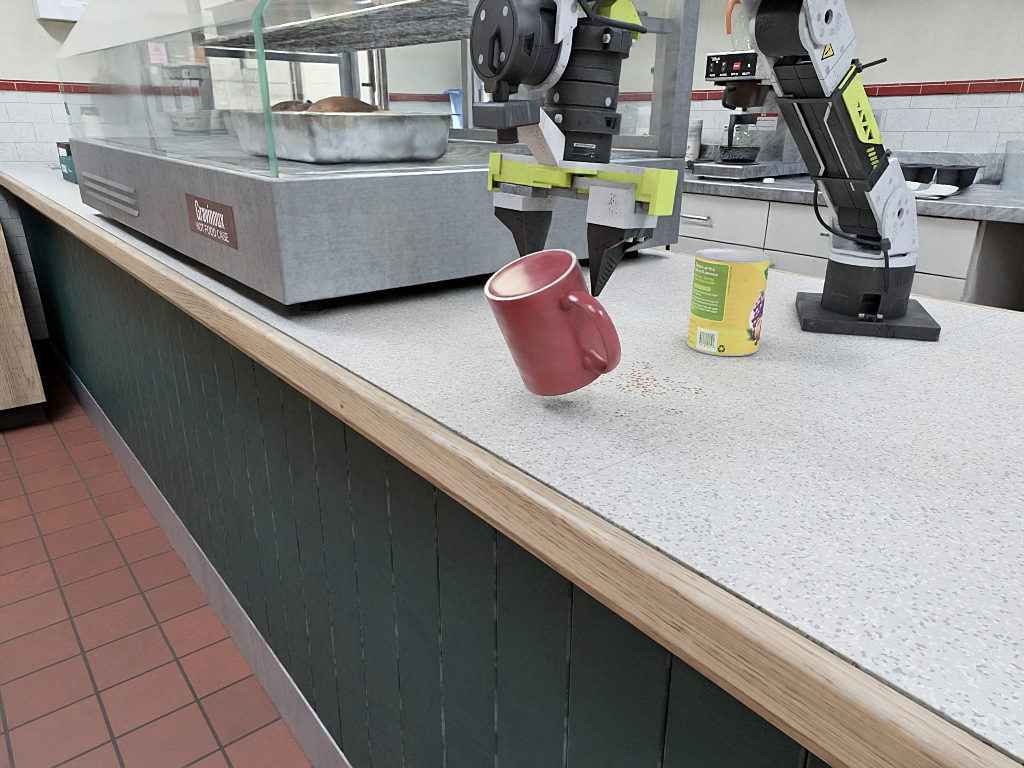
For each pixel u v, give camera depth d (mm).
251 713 1484
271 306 964
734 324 762
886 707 323
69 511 2222
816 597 393
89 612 1782
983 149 2513
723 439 579
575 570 473
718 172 2695
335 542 1024
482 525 696
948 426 606
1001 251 2144
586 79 544
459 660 797
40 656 1644
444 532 760
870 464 540
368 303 982
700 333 782
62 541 2071
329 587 1085
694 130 3165
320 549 1081
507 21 499
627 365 747
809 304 921
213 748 1406
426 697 889
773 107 2741
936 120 2604
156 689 1547
